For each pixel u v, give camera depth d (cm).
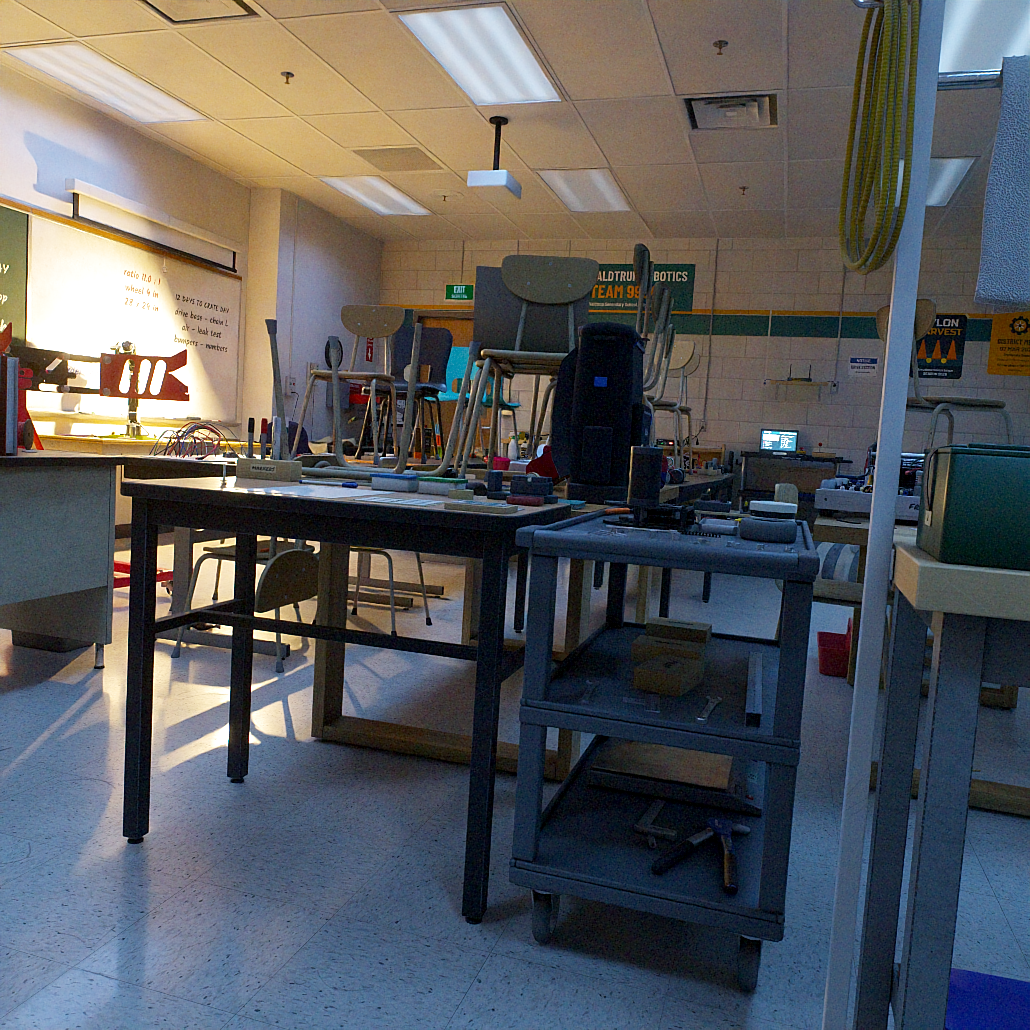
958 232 755.3
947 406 337.3
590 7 406.5
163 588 462.3
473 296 899.6
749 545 152.1
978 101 483.6
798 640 133.5
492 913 165.9
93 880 168.7
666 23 417.1
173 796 208.5
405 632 395.4
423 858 185.7
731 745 137.0
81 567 293.4
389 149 628.0
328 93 530.9
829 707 318.0
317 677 248.9
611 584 214.1
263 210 752.2
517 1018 136.2
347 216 832.1
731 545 142.8
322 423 844.9
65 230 568.6
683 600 525.8
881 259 99.2
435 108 543.2
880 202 95.9
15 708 262.8
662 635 203.2
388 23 435.2
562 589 538.1
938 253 774.4
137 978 140.1
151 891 166.1
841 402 805.2
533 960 151.7
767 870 136.8
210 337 718.0
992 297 95.2
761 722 146.0
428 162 653.0
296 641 366.3
